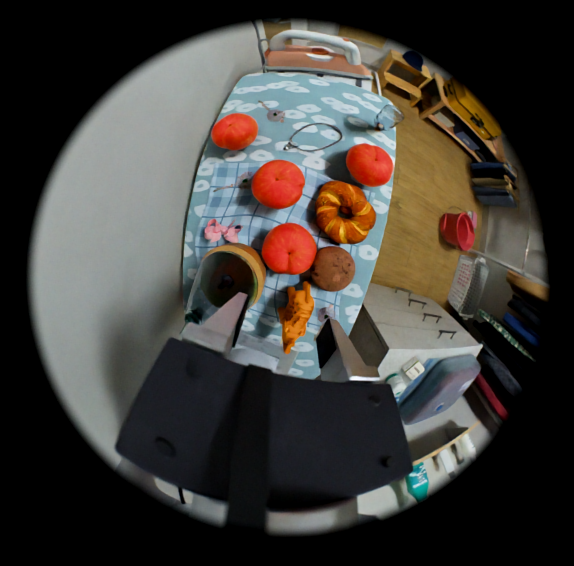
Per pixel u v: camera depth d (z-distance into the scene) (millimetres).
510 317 363
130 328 251
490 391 314
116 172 130
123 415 152
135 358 258
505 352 329
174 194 324
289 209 324
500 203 522
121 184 155
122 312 227
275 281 366
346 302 373
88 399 76
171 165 266
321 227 307
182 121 211
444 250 1139
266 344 402
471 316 1038
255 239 344
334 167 293
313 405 60
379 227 323
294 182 248
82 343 105
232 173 305
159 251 333
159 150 205
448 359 472
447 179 927
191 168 345
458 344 537
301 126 267
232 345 114
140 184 203
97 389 109
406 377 526
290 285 368
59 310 65
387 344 524
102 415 91
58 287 65
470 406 453
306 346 412
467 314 1064
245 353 388
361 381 84
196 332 78
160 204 287
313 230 333
